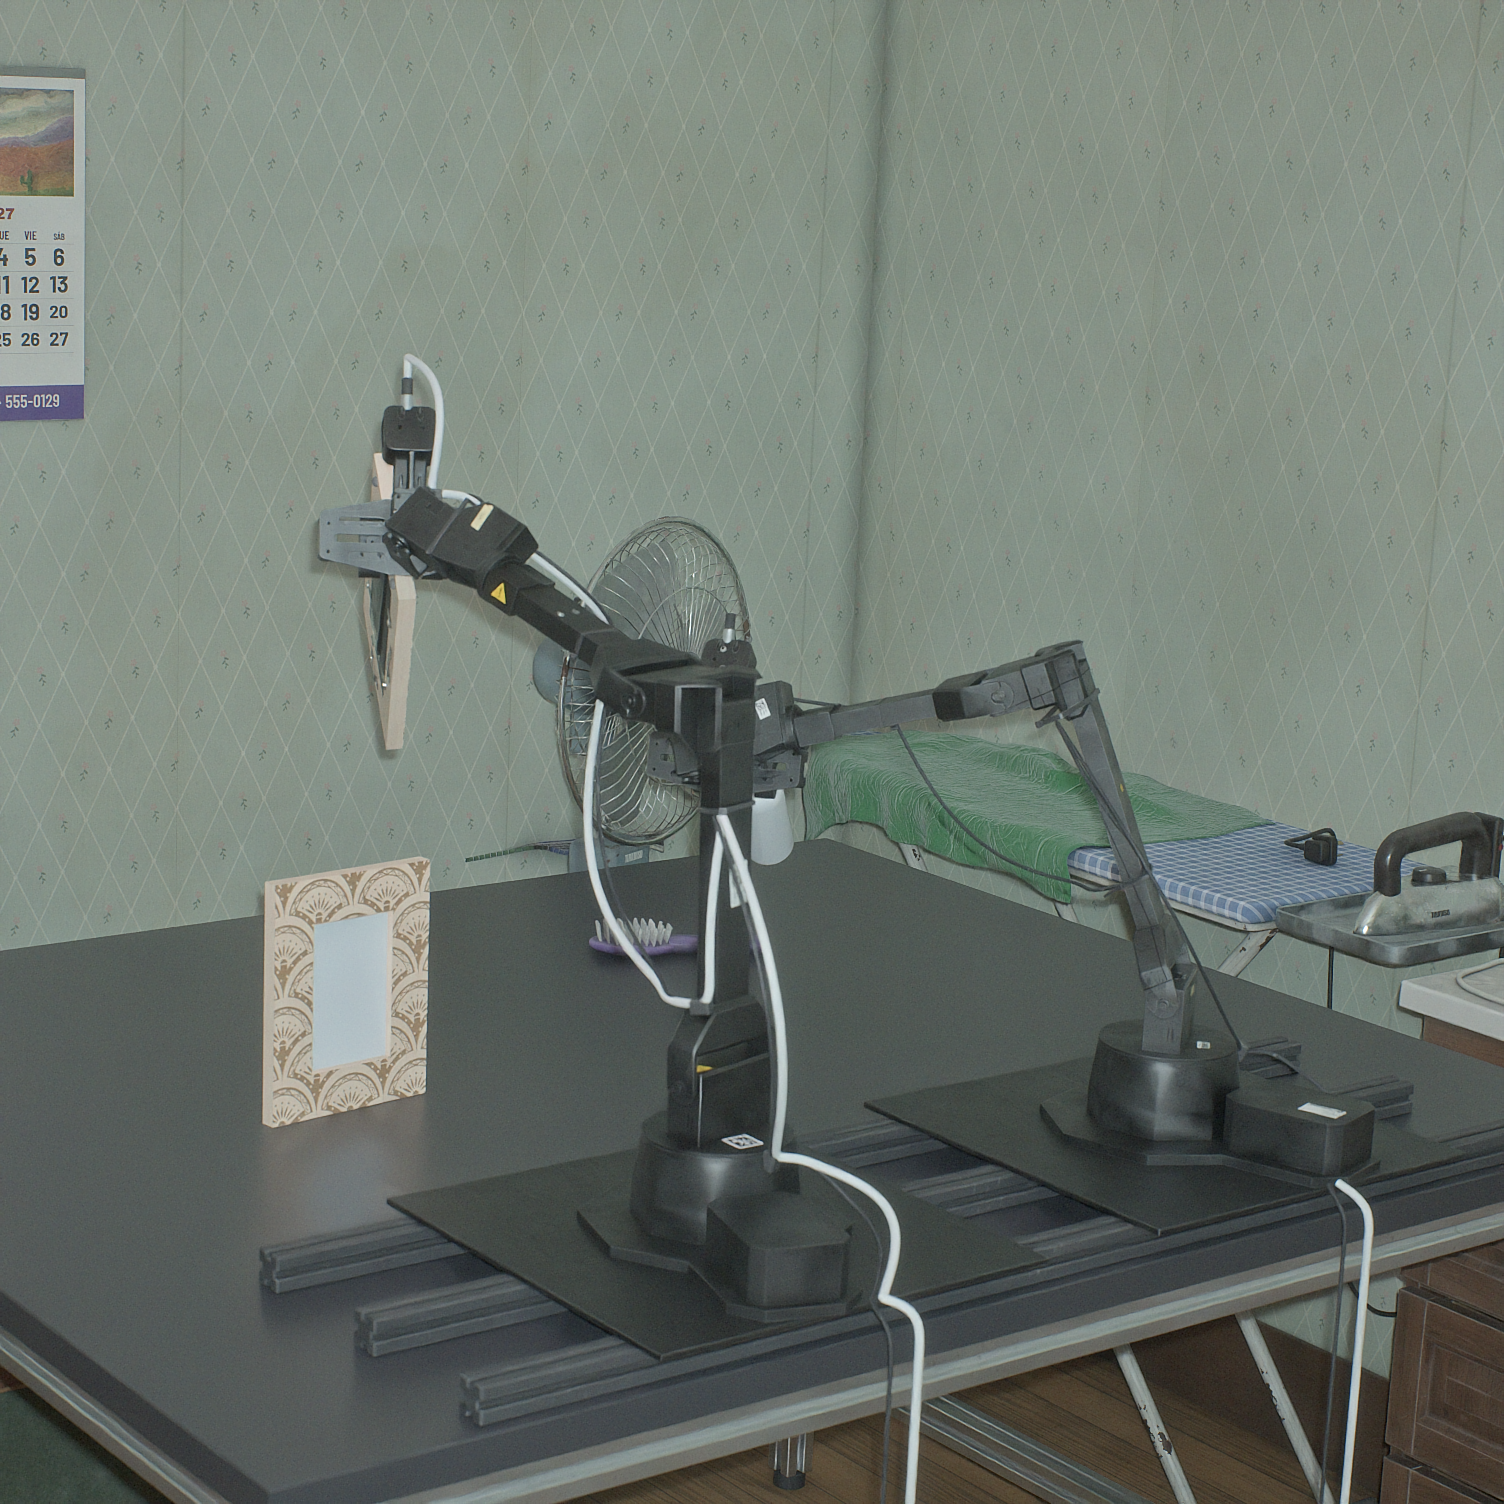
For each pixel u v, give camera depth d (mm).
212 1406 2276
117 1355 2357
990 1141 2813
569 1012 3263
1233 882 3842
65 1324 2409
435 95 4351
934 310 4760
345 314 4332
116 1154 2783
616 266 4583
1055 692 2780
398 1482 2211
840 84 4763
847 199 4812
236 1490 2184
